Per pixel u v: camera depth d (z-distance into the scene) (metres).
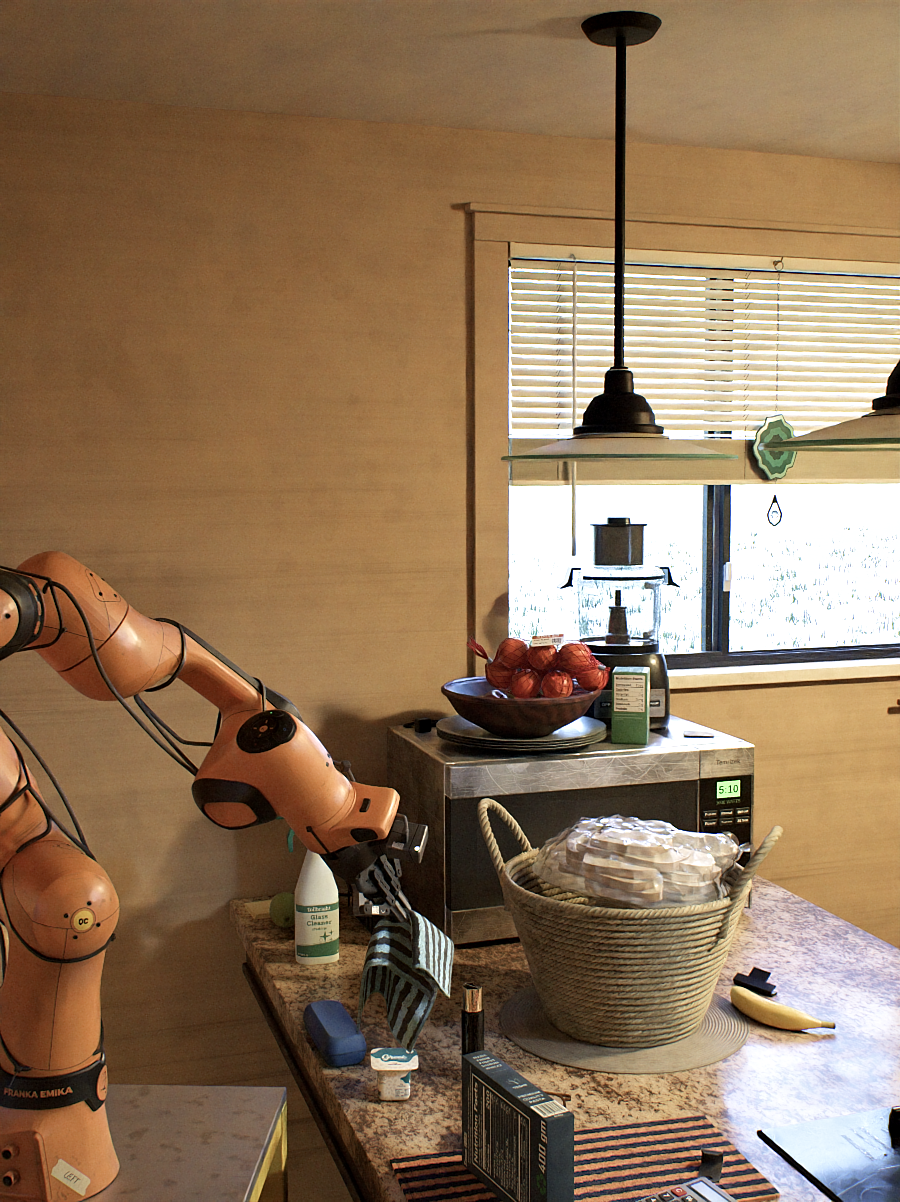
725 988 2.181
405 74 2.321
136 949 2.611
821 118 2.618
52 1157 1.463
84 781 2.554
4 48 2.172
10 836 1.486
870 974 2.239
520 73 2.319
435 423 2.711
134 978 2.614
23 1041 1.466
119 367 2.512
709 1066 1.891
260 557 2.623
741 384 2.913
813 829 3.068
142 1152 1.585
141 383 2.527
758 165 2.887
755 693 2.992
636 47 2.182
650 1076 1.860
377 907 1.670
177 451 2.557
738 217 2.883
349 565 2.680
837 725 3.065
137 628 1.507
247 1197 1.494
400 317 2.671
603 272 2.787
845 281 2.967
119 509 2.533
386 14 2.022
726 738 2.564
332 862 1.634
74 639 1.460
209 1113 1.682
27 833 1.500
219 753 1.597
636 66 2.283
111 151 2.476
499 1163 1.534
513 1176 1.506
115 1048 2.614
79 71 2.296
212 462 2.580
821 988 2.179
